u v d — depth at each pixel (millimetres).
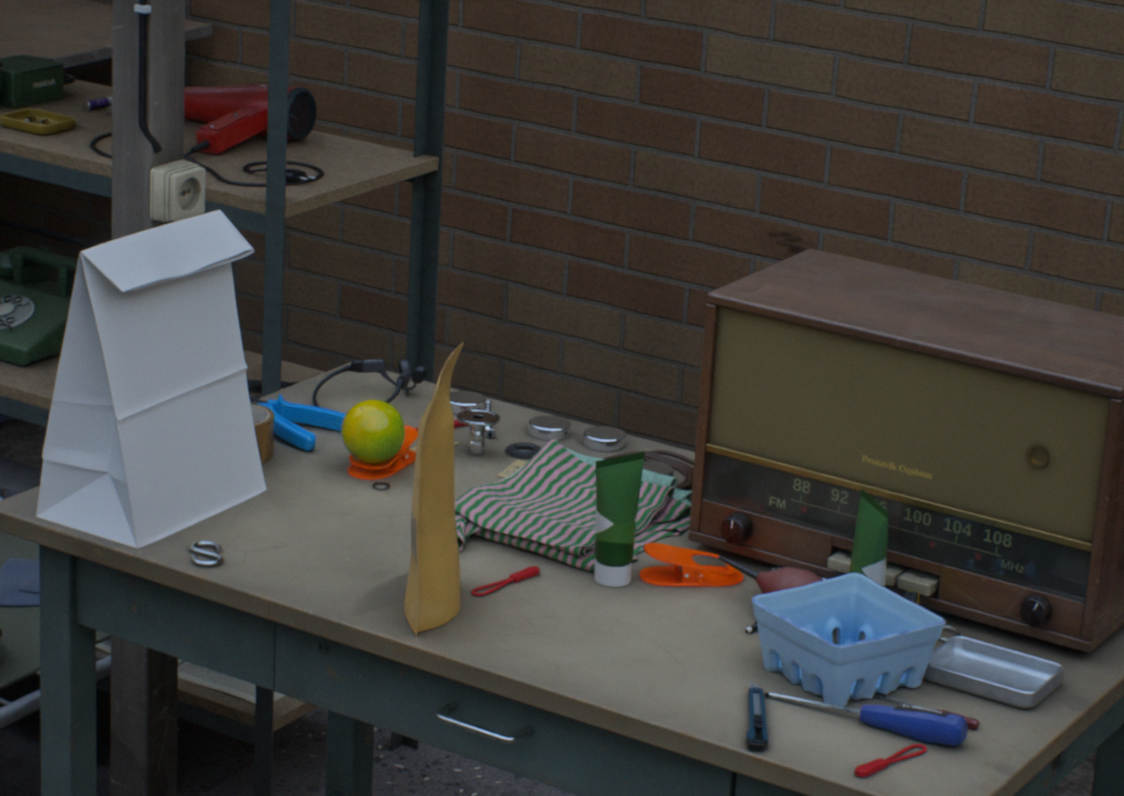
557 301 5173
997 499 2747
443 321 5329
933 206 4705
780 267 2967
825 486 2861
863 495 2768
